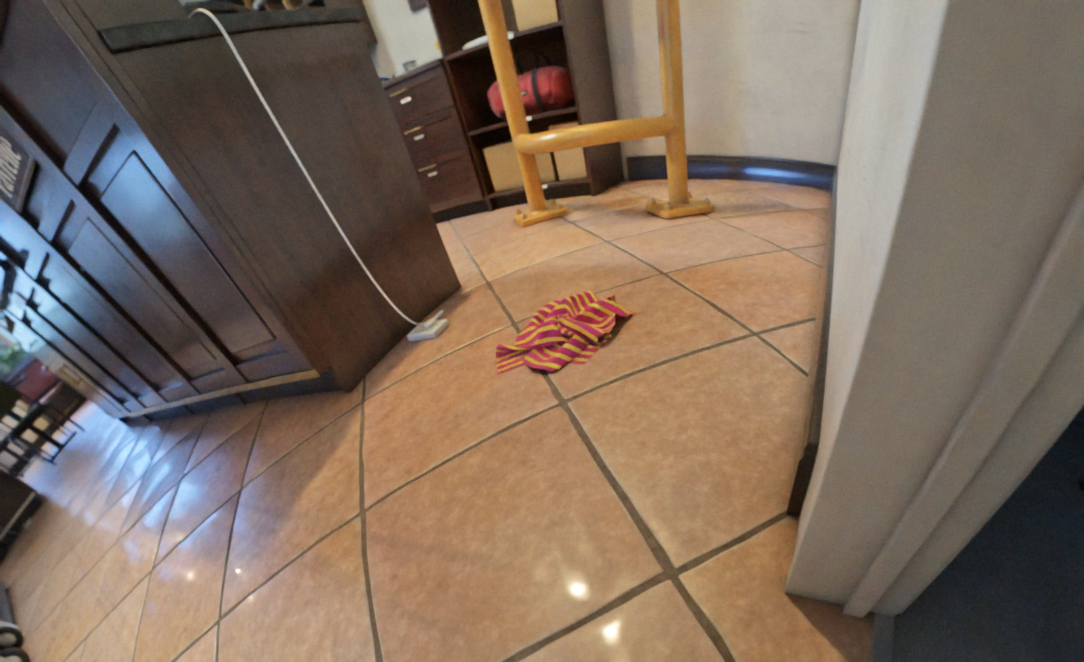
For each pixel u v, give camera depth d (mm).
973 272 153
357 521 619
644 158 1542
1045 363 170
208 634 528
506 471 645
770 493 607
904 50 124
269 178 369
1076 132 75
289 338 598
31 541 832
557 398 726
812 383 551
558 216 1355
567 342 753
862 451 294
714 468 630
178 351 620
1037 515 592
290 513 646
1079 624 505
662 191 1484
